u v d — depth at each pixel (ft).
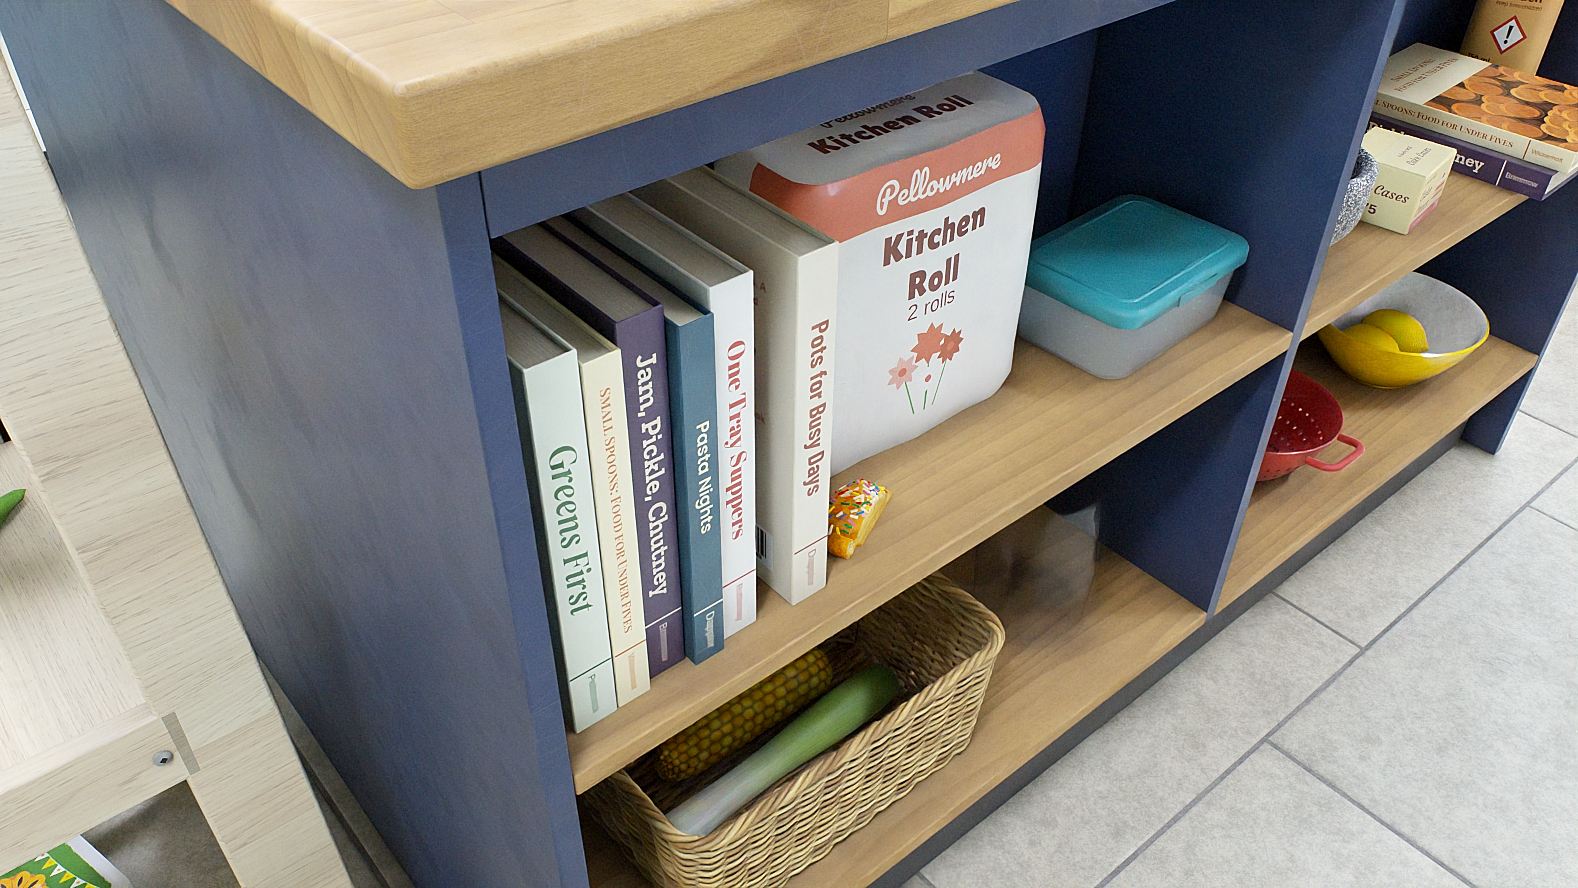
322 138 1.745
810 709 3.598
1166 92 3.436
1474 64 4.535
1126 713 4.474
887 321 2.744
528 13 1.490
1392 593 4.962
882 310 2.716
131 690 2.729
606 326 1.950
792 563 2.523
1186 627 4.050
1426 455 5.462
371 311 1.887
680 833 2.863
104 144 3.007
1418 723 4.449
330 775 4.237
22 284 1.993
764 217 2.220
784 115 1.804
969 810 3.984
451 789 2.851
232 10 1.617
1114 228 3.381
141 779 2.614
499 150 1.429
